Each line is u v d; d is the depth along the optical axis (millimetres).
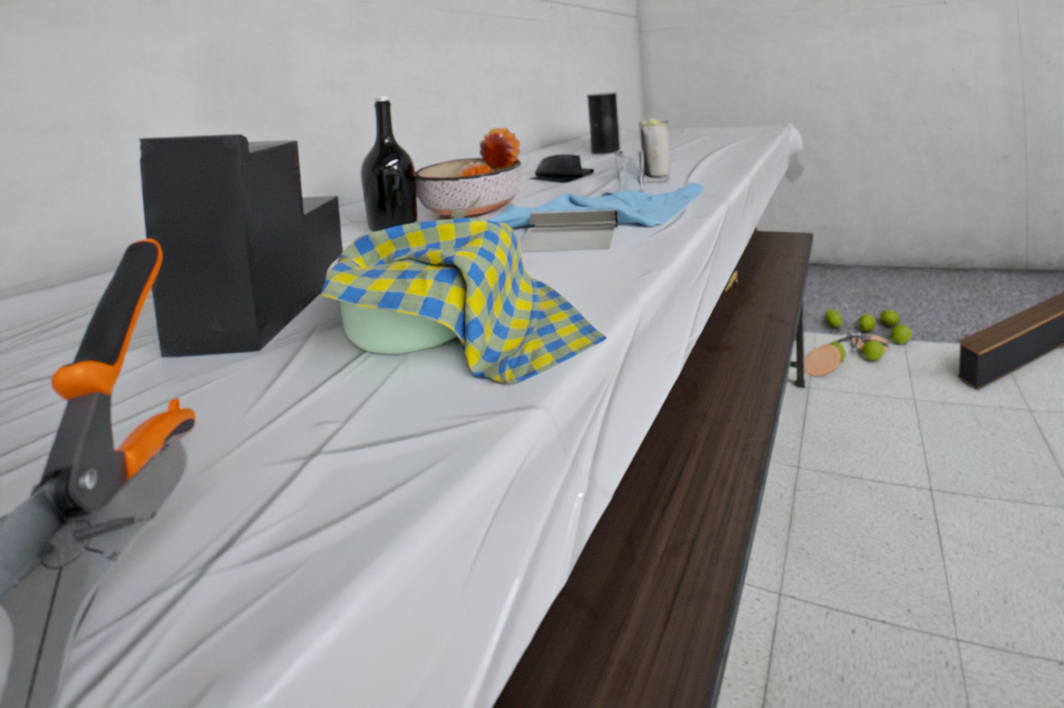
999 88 1825
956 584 666
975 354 1151
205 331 386
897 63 1987
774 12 2195
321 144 890
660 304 526
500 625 235
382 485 250
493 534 250
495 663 222
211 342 387
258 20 789
